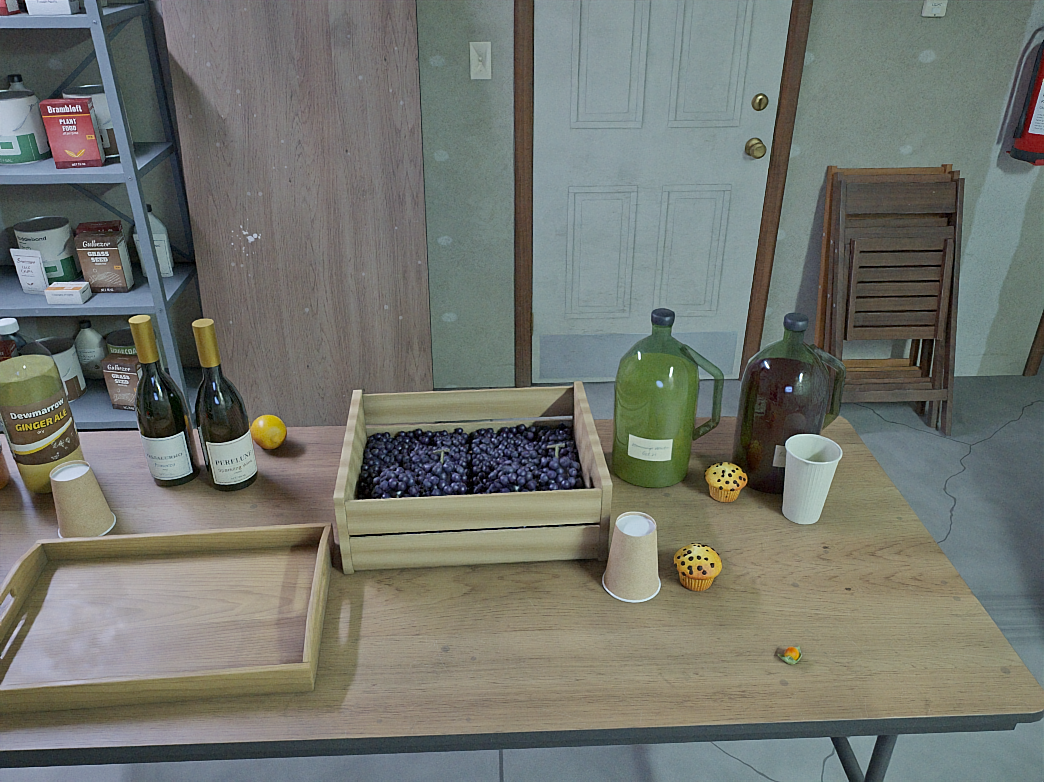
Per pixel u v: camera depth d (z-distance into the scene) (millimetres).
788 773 1875
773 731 1106
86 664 1174
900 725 1111
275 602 1278
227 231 2779
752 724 1098
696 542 1412
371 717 1107
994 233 3168
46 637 1218
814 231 3134
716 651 1204
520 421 1612
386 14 2587
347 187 2749
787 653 1181
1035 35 2830
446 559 1345
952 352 3003
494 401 1585
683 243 3134
